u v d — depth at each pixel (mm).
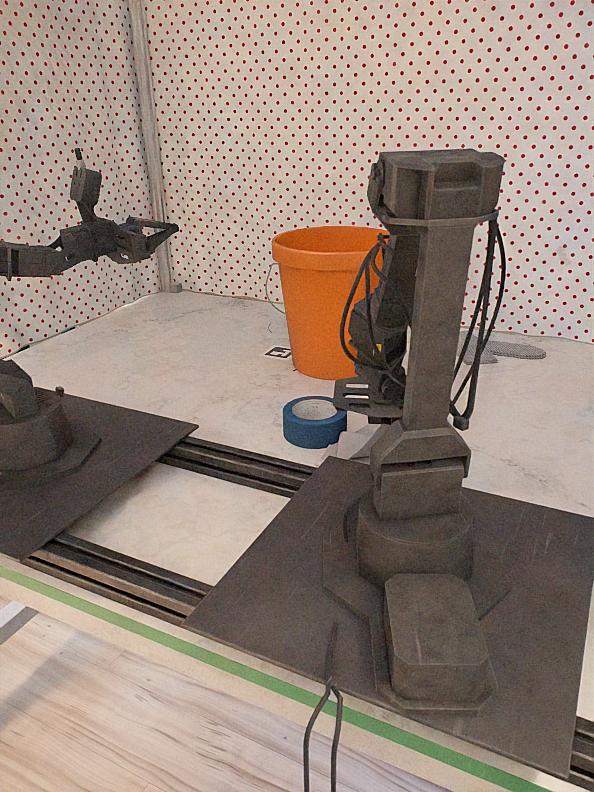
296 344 1336
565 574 726
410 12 1386
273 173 1679
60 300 1627
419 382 616
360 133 1542
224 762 1464
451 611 606
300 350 1332
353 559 744
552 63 1312
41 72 1450
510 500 858
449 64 1397
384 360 751
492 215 553
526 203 1438
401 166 521
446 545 659
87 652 1762
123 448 1007
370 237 1384
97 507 945
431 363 607
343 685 598
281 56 1552
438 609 609
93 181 903
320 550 774
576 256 1439
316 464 1039
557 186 1390
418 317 583
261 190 1714
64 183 1564
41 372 1412
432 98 1442
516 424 1146
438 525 680
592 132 1330
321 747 1492
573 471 1003
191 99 1704
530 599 692
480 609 668
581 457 1040
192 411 1222
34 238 1516
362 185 1593
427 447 652
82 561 775
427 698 569
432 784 1407
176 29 1641
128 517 921
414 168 515
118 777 1438
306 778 573
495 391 1271
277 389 1303
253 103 1632
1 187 1415
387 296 698
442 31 1378
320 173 1624
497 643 639
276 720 1559
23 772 1453
